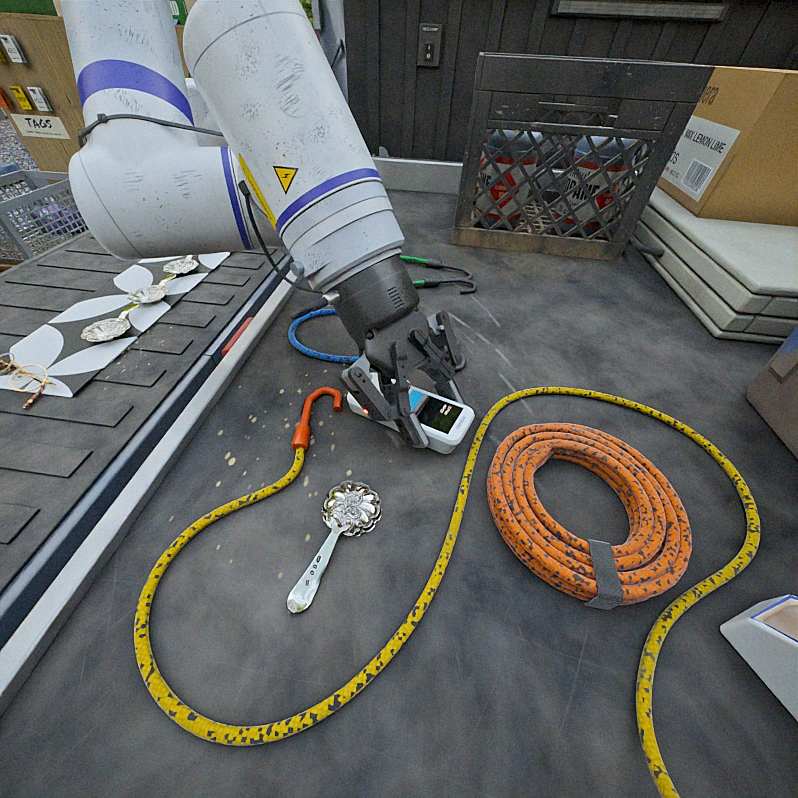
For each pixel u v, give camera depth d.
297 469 0.319
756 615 0.229
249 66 0.230
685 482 0.334
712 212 0.611
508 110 0.553
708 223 0.601
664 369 0.453
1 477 0.417
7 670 0.211
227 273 0.791
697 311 0.541
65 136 1.992
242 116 0.243
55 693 0.213
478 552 0.281
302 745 0.201
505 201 0.667
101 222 0.322
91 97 0.320
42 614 0.231
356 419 0.375
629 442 0.366
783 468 0.349
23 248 1.776
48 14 1.884
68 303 0.678
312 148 0.245
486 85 0.536
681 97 0.509
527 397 0.408
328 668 0.226
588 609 0.255
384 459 0.340
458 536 0.290
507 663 0.231
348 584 0.261
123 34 0.322
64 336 0.600
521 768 0.197
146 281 0.741
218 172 0.334
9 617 0.331
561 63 0.506
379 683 0.221
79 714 0.207
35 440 0.455
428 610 0.251
